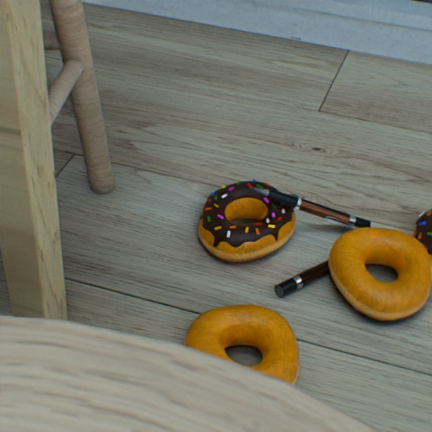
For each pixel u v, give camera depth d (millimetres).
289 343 760
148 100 1135
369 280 823
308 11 1239
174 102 1133
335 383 776
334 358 799
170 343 195
